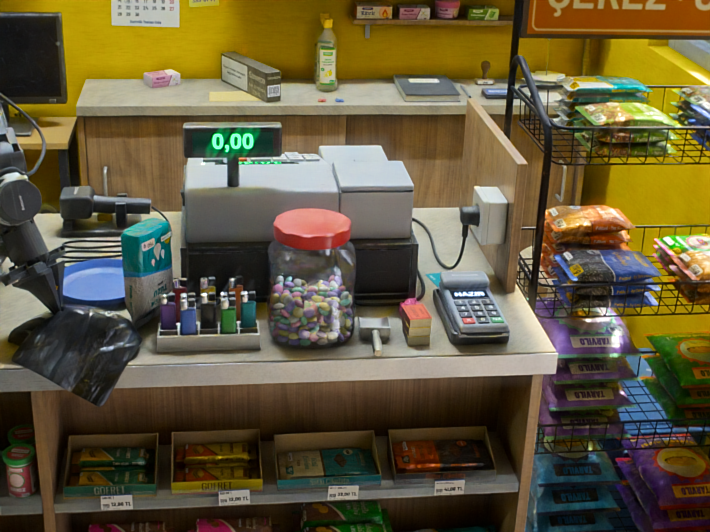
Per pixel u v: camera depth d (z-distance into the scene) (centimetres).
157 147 320.9
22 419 191.4
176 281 178.5
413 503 209.0
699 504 240.4
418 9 333.8
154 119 317.4
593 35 221.3
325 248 169.0
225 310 172.1
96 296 188.7
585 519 240.8
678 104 226.2
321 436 192.8
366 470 188.0
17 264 170.6
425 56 348.6
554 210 231.6
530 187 343.1
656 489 241.9
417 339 177.3
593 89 213.9
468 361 175.9
